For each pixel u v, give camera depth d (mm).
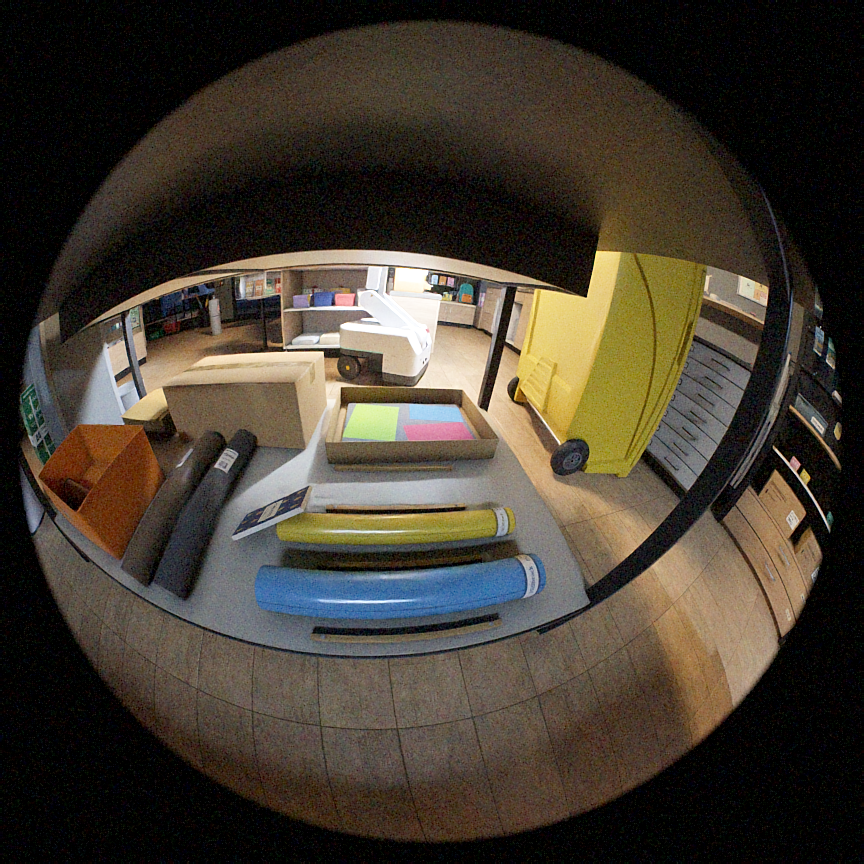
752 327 531
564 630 466
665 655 293
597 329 734
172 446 502
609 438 964
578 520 821
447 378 1900
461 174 223
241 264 360
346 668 360
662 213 121
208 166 81
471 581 312
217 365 569
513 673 377
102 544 133
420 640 284
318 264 597
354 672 356
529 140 110
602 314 695
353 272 2044
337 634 262
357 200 248
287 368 578
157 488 360
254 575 311
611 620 465
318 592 265
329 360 1971
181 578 215
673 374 729
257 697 222
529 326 1363
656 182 77
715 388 684
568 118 57
